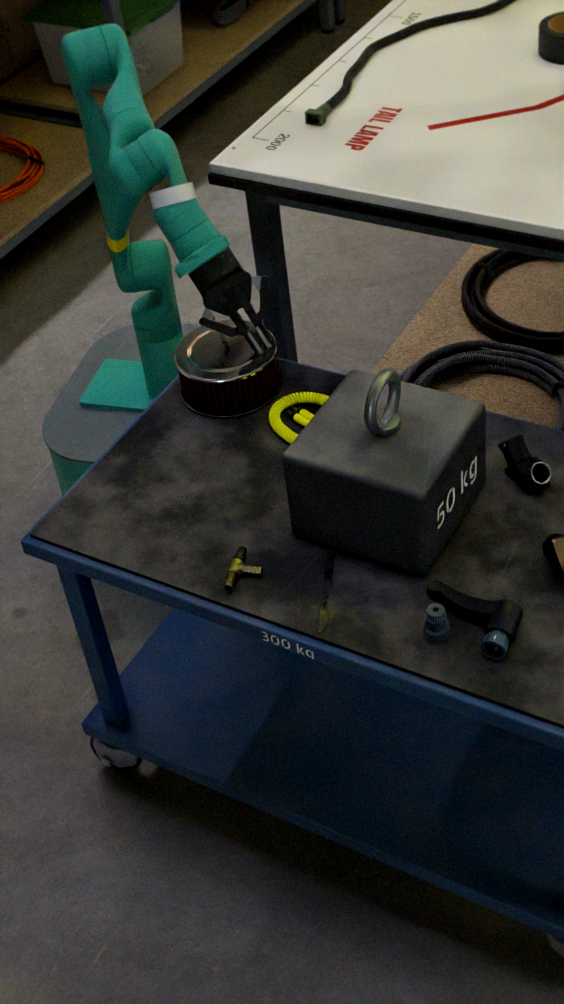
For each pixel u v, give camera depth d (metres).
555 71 2.172
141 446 2.031
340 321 3.280
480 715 1.608
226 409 2.055
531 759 2.049
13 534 2.814
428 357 2.682
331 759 2.088
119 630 2.572
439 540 1.762
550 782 2.014
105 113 1.995
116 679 2.131
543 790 2.004
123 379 2.665
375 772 2.061
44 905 2.134
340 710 2.159
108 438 2.542
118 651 2.531
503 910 1.880
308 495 1.767
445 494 1.733
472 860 1.927
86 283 3.537
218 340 2.087
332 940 2.036
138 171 1.905
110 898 2.131
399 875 2.108
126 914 2.106
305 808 2.025
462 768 2.050
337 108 2.154
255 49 4.199
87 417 2.599
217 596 1.774
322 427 1.777
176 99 3.892
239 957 2.031
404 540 1.726
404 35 2.324
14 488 2.928
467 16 2.355
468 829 1.967
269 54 4.518
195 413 2.077
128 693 2.234
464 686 1.616
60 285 3.543
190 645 2.301
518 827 1.961
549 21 2.205
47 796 2.294
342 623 1.714
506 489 1.873
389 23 2.387
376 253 3.498
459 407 1.778
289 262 3.510
